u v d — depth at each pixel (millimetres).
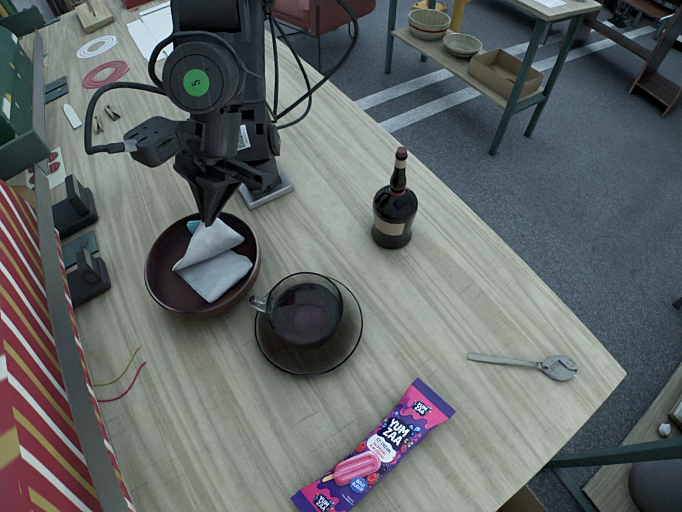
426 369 443
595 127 2027
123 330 468
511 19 2818
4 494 173
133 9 1069
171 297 472
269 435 402
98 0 1107
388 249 536
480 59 1741
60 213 556
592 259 1520
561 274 1481
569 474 1067
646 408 1164
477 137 1938
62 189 613
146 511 351
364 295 497
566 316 476
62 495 207
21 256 322
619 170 1829
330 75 489
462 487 369
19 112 476
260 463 385
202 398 423
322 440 400
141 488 364
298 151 647
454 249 535
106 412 409
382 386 432
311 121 692
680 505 737
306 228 557
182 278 501
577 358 443
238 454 390
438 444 395
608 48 2651
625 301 1406
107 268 521
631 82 2364
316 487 355
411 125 1986
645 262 1508
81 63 879
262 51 498
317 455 391
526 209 1669
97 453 242
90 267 463
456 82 2227
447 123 1999
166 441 394
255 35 483
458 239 545
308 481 376
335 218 566
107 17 998
